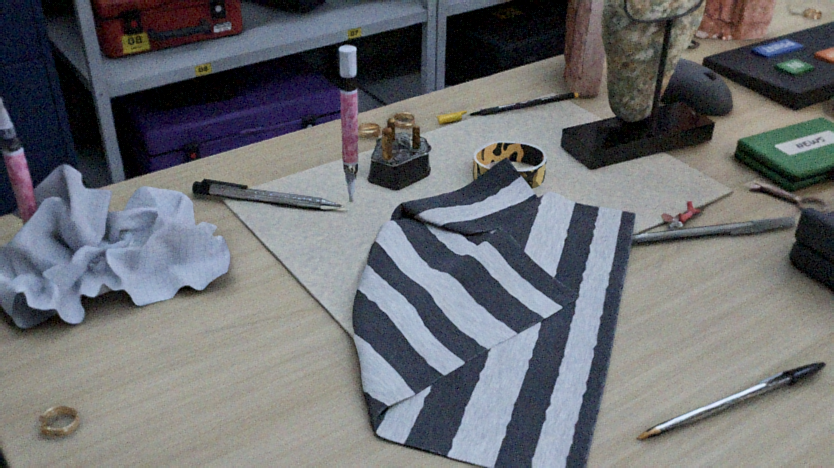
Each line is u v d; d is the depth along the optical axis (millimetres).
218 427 555
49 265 658
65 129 1965
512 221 717
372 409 556
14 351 610
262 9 2322
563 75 994
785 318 650
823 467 535
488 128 881
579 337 627
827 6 1185
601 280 682
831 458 541
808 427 561
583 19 906
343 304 651
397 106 925
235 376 593
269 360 606
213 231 704
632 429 558
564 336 628
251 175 806
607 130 839
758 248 722
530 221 722
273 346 617
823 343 628
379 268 662
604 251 710
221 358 607
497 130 877
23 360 603
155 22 2049
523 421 560
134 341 620
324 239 719
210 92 2249
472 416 563
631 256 711
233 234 729
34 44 1842
